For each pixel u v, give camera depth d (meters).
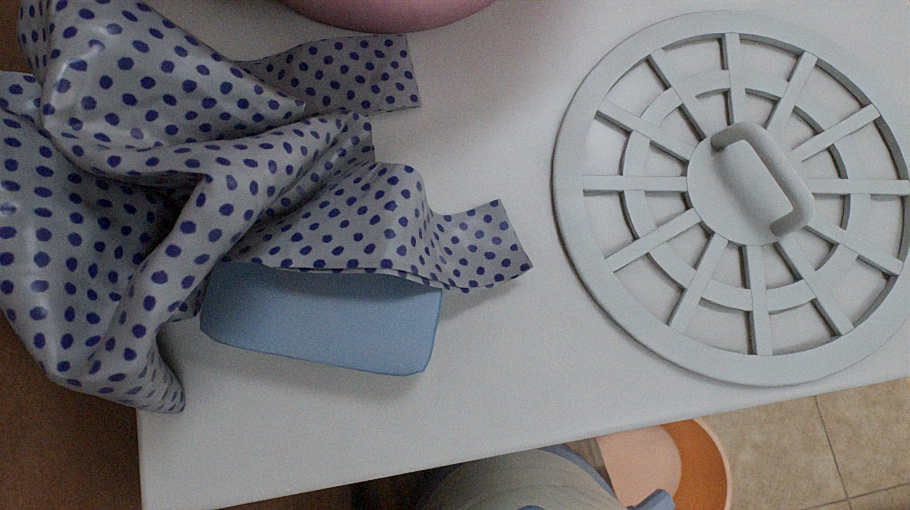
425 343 0.256
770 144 0.279
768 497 1.090
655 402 0.293
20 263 0.198
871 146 0.328
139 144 0.230
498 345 0.296
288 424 0.284
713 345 0.301
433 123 0.320
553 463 0.757
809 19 0.343
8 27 0.302
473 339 0.296
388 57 0.320
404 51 0.325
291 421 0.284
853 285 0.310
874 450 1.115
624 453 1.094
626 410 0.292
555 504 0.546
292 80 0.311
